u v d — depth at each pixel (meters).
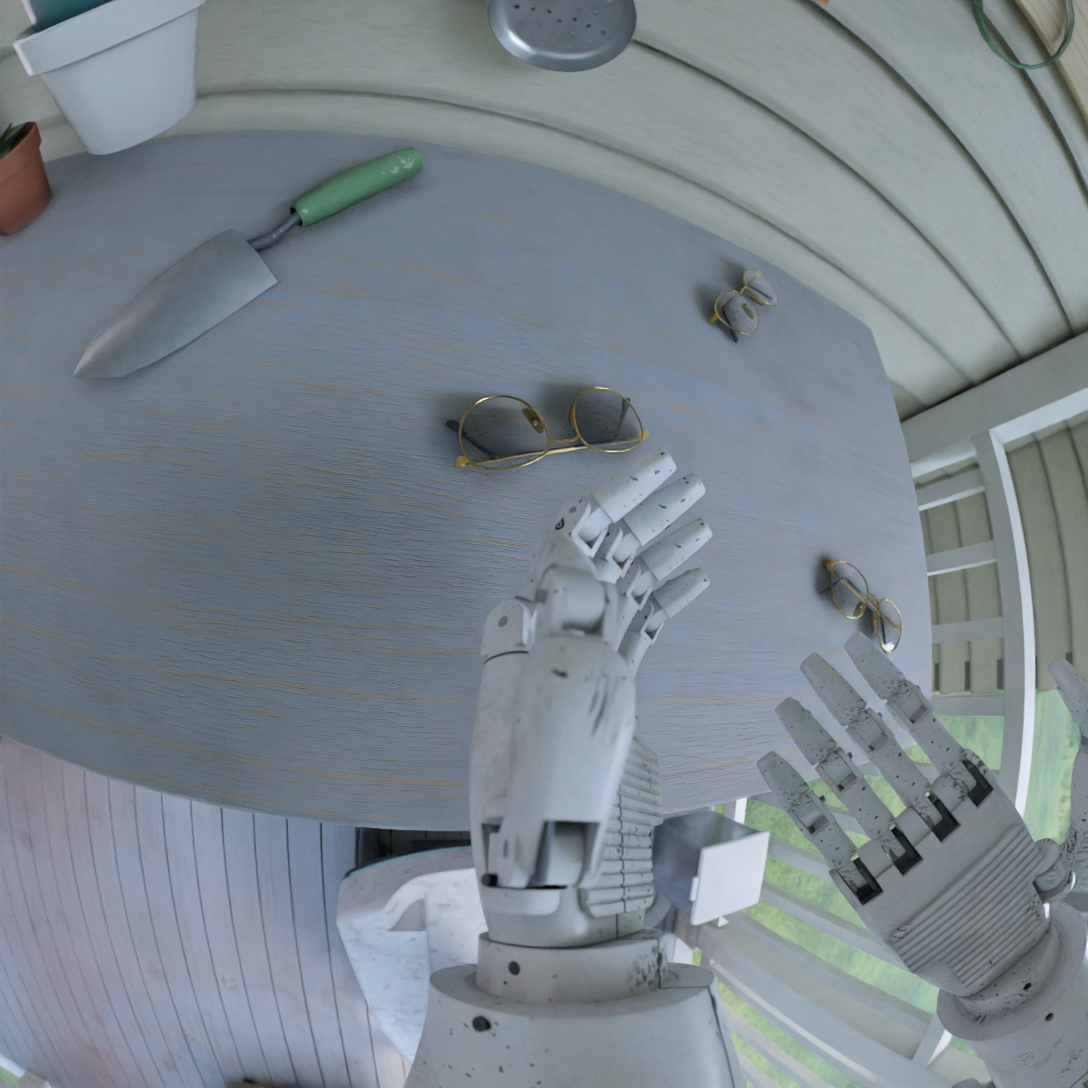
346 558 0.219
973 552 0.563
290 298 0.236
